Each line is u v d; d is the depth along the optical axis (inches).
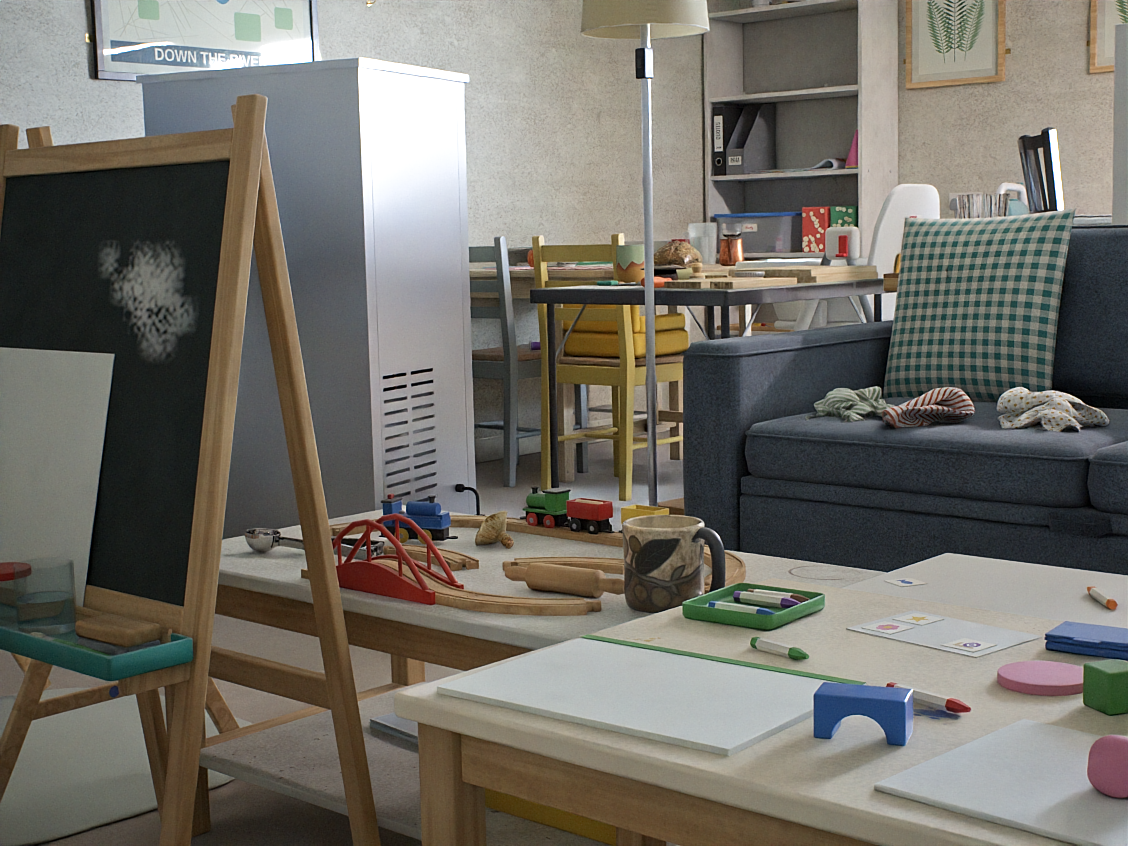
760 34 282.57
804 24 276.43
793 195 281.53
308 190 153.56
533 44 247.51
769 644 58.15
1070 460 119.49
